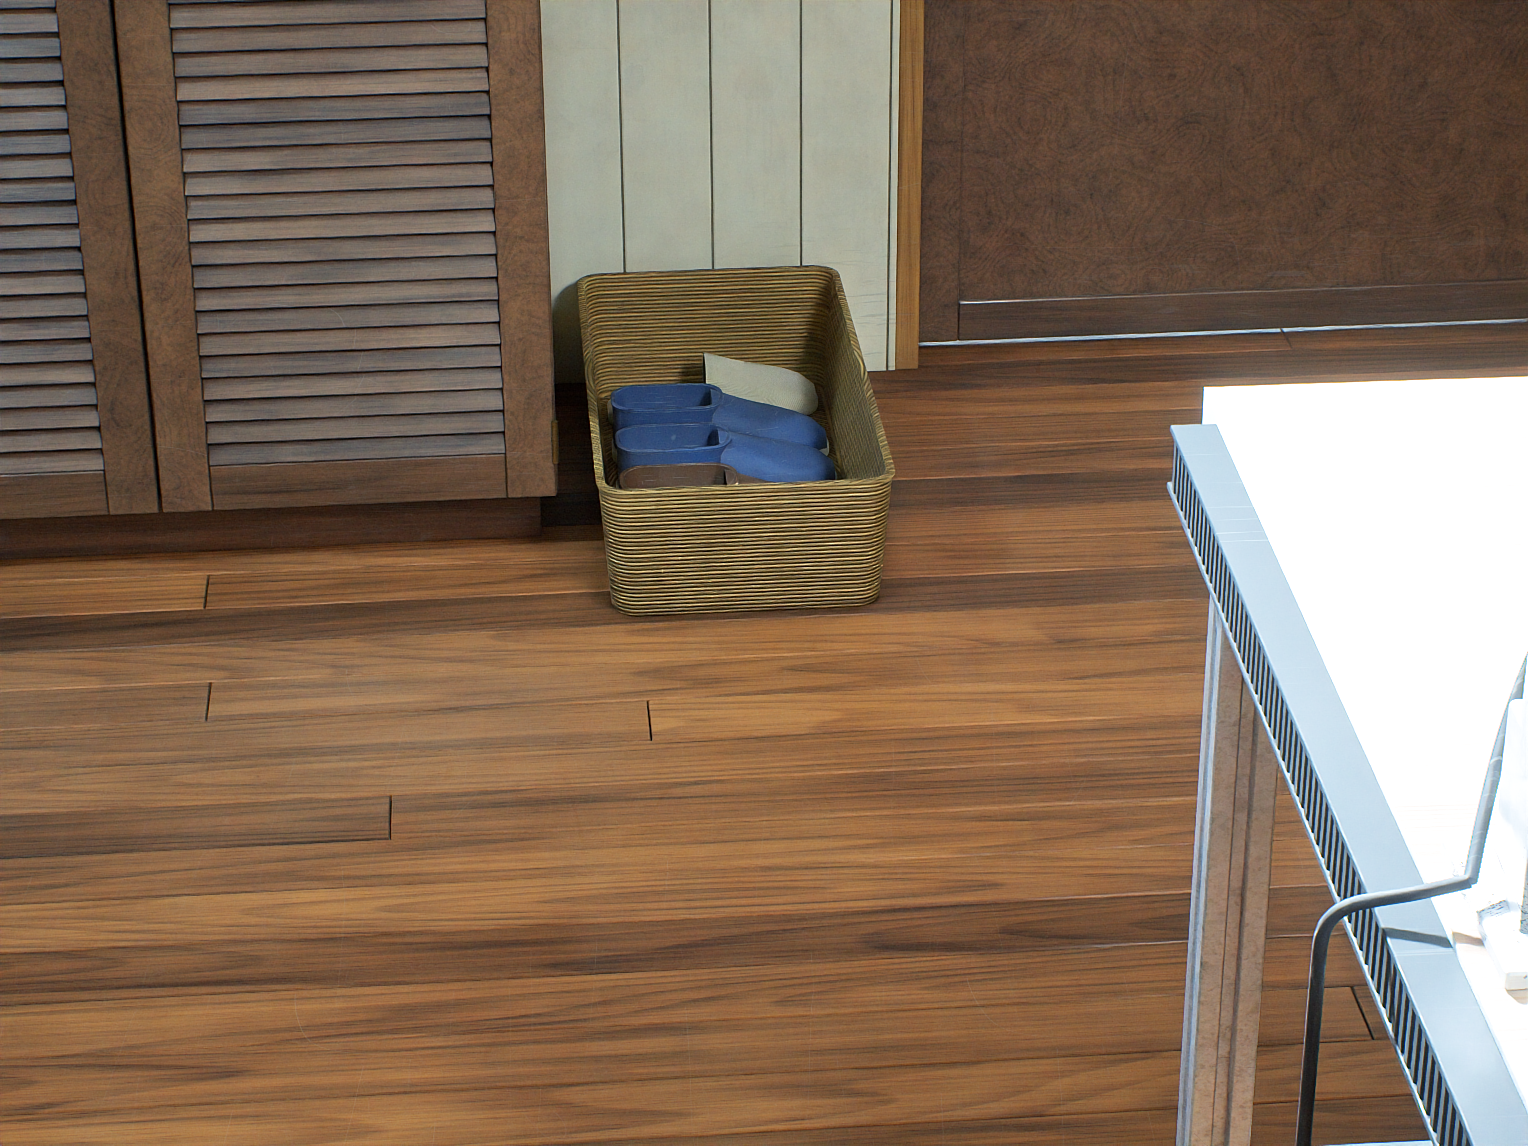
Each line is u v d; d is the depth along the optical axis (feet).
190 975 10.047
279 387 12.046
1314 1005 5.411
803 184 13.604
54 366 11.949
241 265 11.842
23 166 11.592
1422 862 5.482
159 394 12.000
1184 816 10.824
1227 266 14.147
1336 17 13.687
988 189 13.897
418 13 11.458
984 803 10.903
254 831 10.775
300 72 11.509
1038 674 11.671
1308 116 13.872
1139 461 13.207
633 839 10.719
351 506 12.519
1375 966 5.397
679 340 13.705
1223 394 7.144
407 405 12.119
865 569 12.044
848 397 13.002
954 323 14.133
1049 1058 9.644
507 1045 9.717
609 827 10.789
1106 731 11.316
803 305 13.693
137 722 11.408
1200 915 7.616
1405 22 13.722
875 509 11.923
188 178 11.673
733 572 11.999
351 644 11.895
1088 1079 9.552
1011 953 10.127
